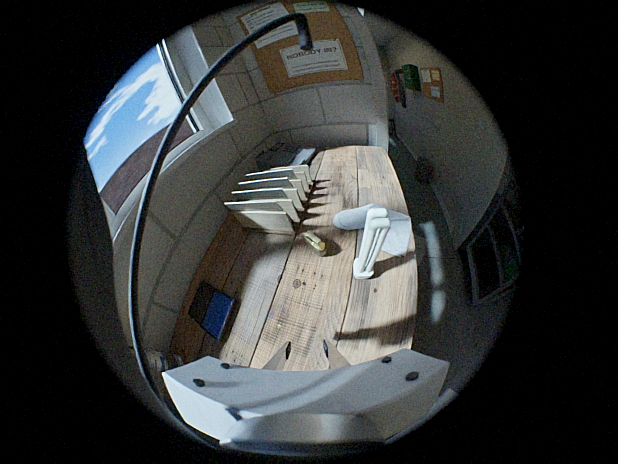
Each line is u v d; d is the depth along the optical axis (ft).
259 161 1.766
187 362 0.626
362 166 1.459
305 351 0.628
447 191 3.102
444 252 2.816
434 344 1.544
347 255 0.918
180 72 0.547
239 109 1.417
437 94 1.409
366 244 0.500
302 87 1.400
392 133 8.301
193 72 0.669
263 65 1.094
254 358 0.647
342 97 1.384
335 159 1.683
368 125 1.608
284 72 1.192
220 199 1.501
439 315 1.952
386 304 0.654
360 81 1.066
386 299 0.671
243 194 1.105
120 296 0.413
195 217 1.216
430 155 3.928
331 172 1.521
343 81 1.154
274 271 0.999
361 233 0.982
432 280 2.601
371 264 0.619
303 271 0.941
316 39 0.598
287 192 1.141
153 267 0.791
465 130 1.064
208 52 0.479
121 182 4.277
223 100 1.135
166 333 0.771
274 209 0.976
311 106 1.649
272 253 1.095
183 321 0.889
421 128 3.975
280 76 1.259
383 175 1.283
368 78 0.971
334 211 1.172
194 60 0.489
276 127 2.107
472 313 1.195
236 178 1.681
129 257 0.568
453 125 1.552
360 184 1.285
